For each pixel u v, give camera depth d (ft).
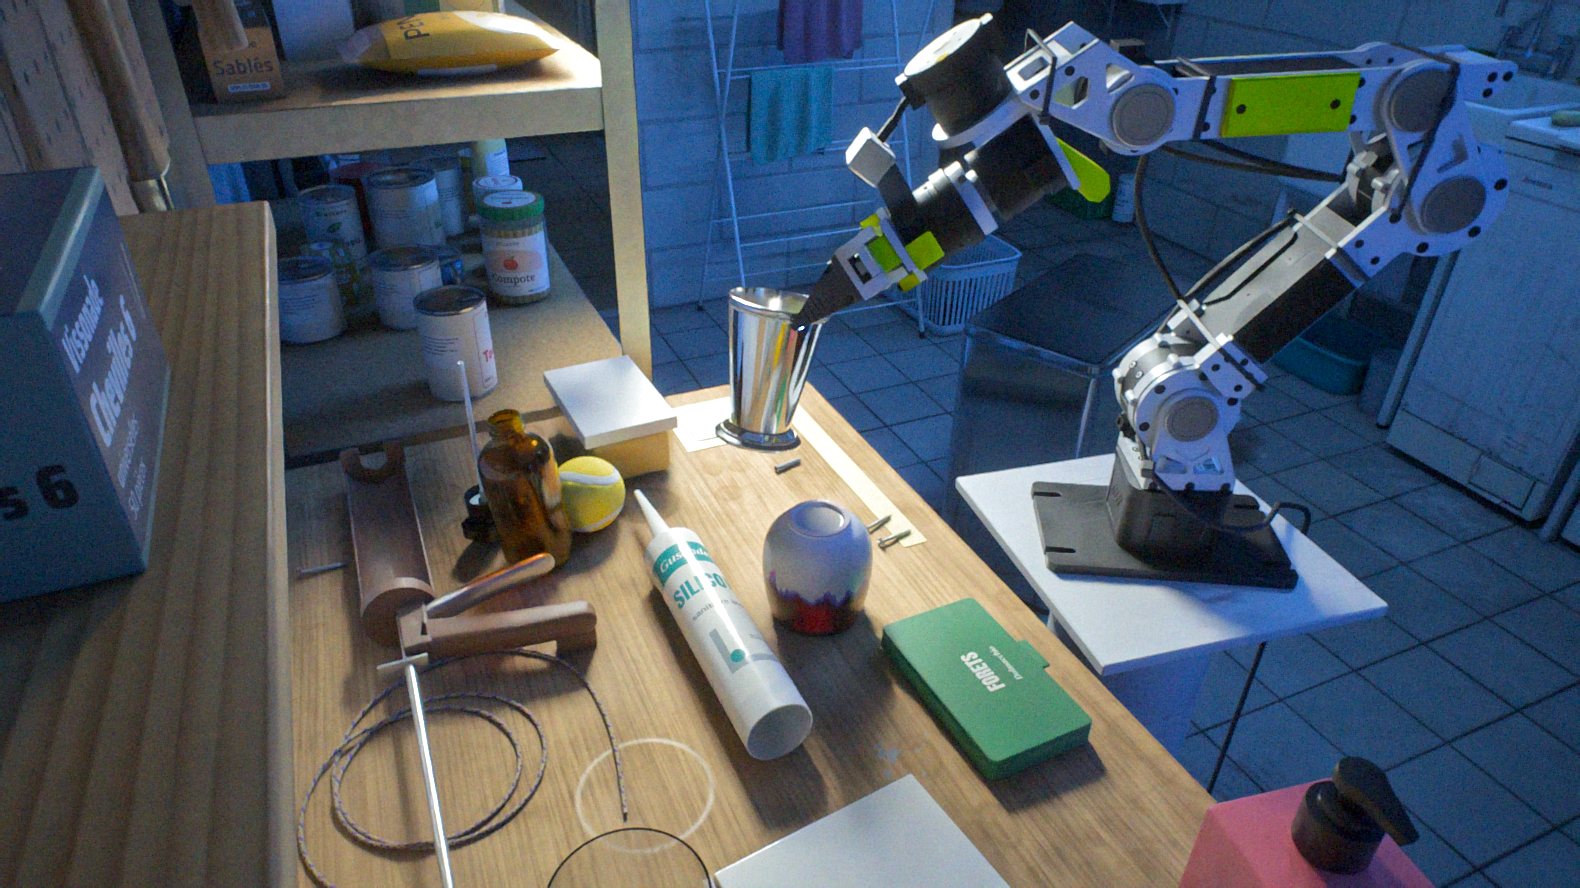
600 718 2.286
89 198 0.639
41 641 0.523
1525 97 8.773
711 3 9.819
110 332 0.599
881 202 11.751
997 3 14.170
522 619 2.380
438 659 2.353
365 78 3.179
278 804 0.442
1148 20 12.923
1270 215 11.819
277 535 0.619
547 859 1.972
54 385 0.504
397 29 3.094
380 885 1.918
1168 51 12.724
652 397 3.141
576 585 2.685
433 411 3.598
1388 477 8.489
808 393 3.620
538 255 4.322
